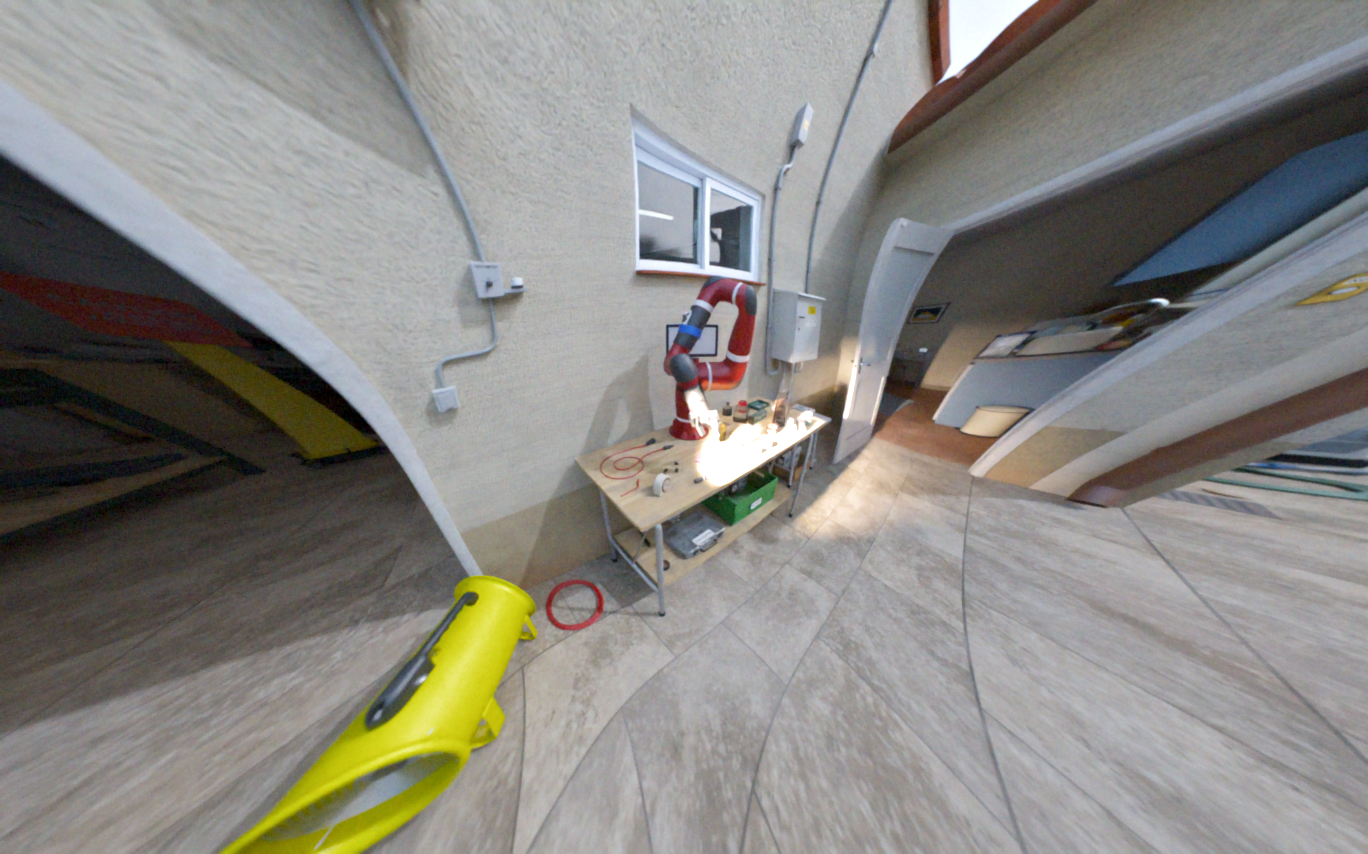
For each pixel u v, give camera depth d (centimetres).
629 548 149.2
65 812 108.8
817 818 83.1
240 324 356.9
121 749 115.9
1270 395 186.6
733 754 87.6
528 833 81.8
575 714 94.4
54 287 209.7
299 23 64.5
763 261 169.1
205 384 307.2
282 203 65.3
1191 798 105.7
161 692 125.5
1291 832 106.9
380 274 71.3
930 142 219.7
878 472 245.7
